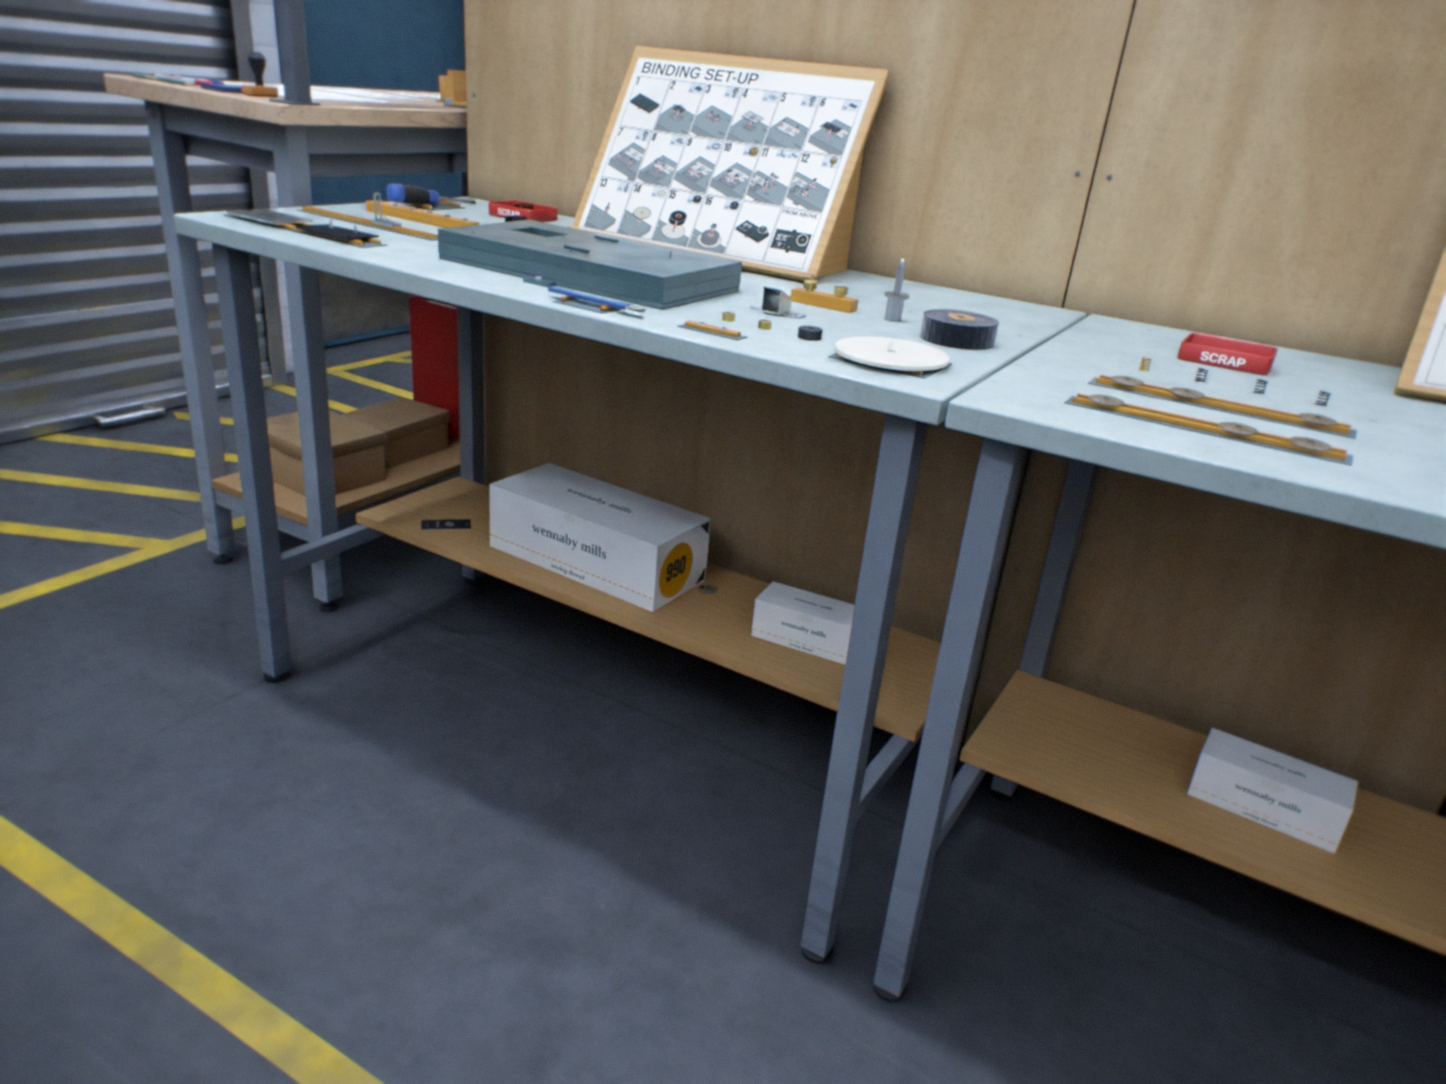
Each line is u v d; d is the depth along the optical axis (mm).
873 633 1178
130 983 1273
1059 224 1479
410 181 3933
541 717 1837
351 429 2189
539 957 1355
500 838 1549
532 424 2120
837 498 1806
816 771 1766
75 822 1510
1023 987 1385
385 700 1843
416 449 2361
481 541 1896
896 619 1822
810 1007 1322
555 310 1225
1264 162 1333
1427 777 1466
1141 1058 1303
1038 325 1380
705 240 1587
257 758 1670
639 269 1276
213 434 2134
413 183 3948
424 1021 1255
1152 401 1074
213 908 1386
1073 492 1515
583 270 1303
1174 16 1334
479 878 1473
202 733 1717
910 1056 1271
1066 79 1418
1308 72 1283
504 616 2150
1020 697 1573
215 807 1560
